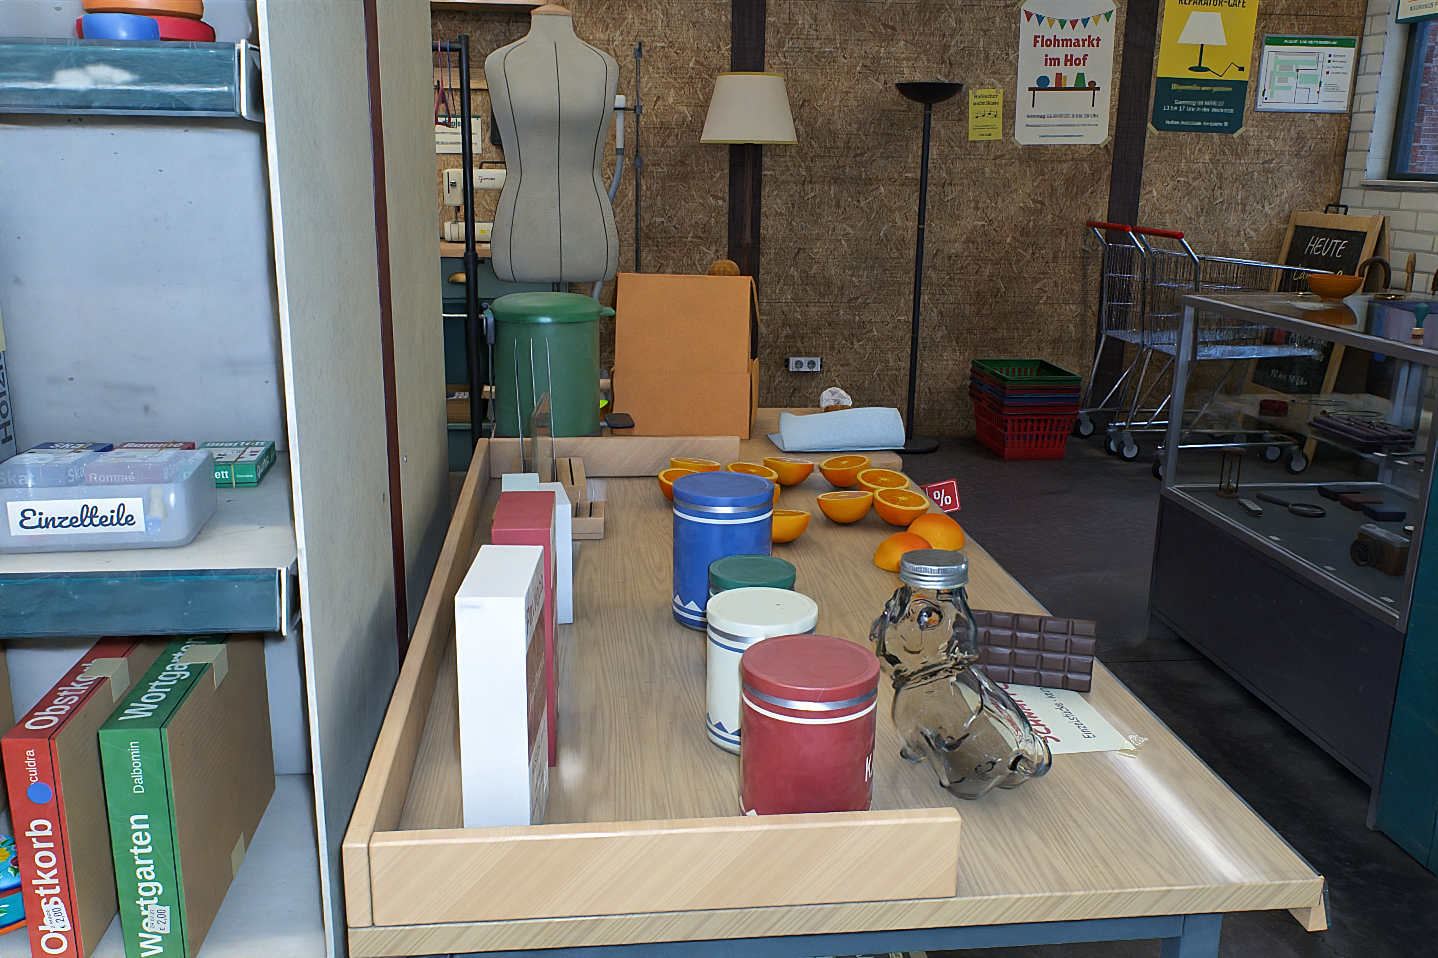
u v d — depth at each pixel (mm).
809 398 5549
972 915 825
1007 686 1152
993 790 962
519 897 784
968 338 5559
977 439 5576
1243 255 5600
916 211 5388
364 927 780
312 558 874
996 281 5506
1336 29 5385
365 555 1091
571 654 1210
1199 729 2762
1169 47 5325
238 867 1123
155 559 883
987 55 5252
